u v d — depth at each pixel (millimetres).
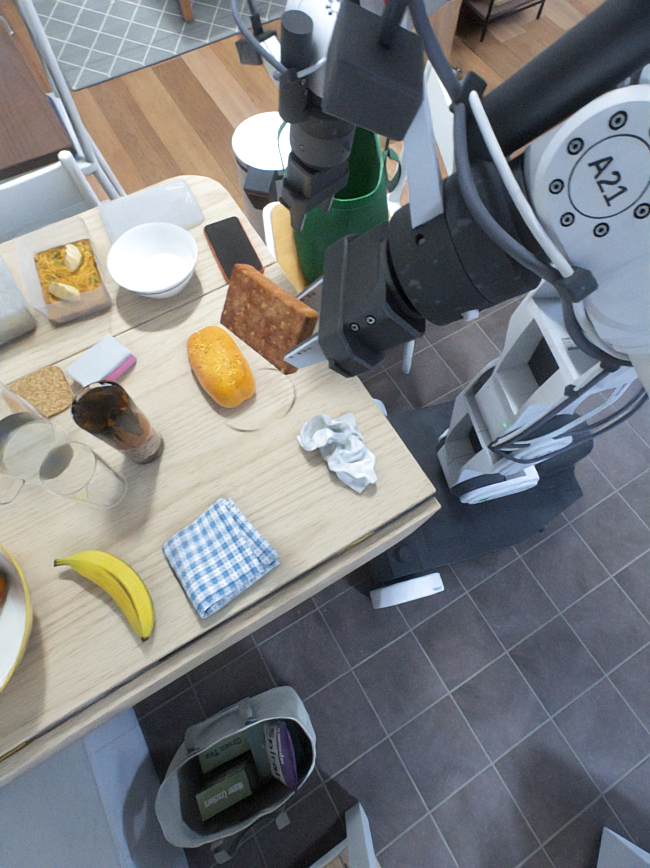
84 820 858
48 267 781
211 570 593
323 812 1120
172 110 2083
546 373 698
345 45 189
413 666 1240
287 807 1123
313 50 492
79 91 2124
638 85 188
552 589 1314
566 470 1251
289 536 632
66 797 844
